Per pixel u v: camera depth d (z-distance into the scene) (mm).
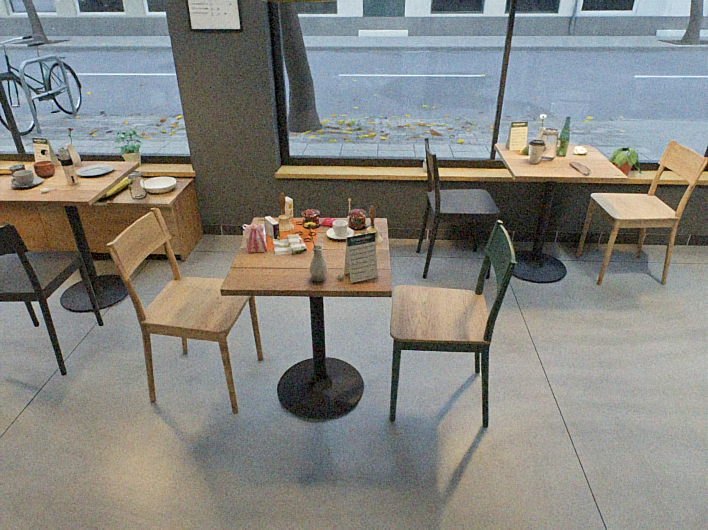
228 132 3363
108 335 2716
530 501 1845
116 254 1908
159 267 3349
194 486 1908
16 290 2260
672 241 2970
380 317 2844
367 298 3012
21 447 2071
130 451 2050
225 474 1953
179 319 2062
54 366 2502
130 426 2164
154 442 2089
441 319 2051
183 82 3218
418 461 2000
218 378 2420
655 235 3542
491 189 3448
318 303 2092
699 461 1991
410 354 2564
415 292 2228
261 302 2982
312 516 1799
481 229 3602
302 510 1819
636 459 2002
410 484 1909
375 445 2069
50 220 3287
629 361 2508
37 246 3394
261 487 1902
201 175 3529
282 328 2760
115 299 2988
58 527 1769
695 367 2467
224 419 2195
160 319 2062
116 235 3312
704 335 2684
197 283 2303
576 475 1939
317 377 2297
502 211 3523
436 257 3444
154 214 2178
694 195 3380
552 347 2606
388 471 1960
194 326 2020
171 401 2290
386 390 2343
